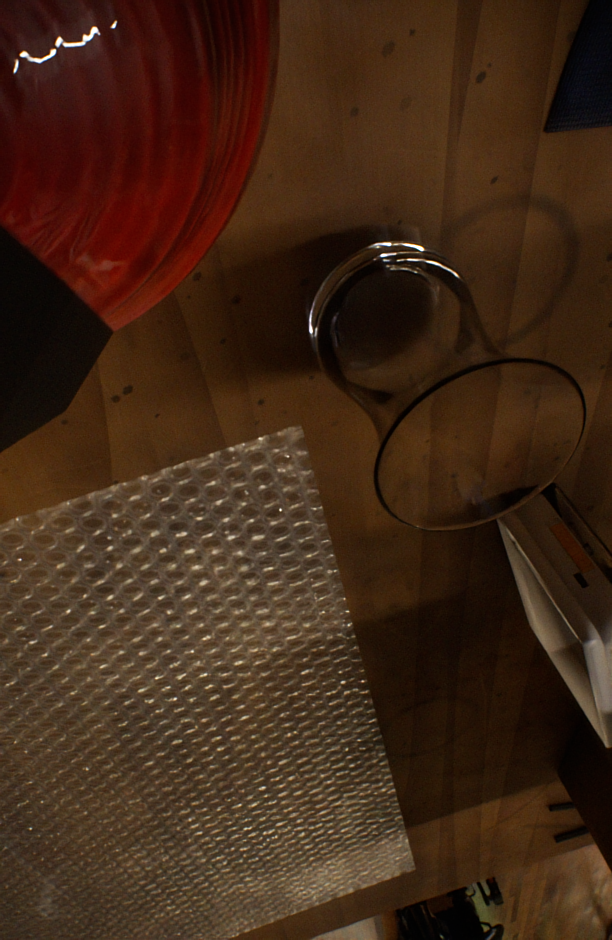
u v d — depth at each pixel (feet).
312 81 0.730
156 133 0.363
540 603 1.198
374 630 1.356
